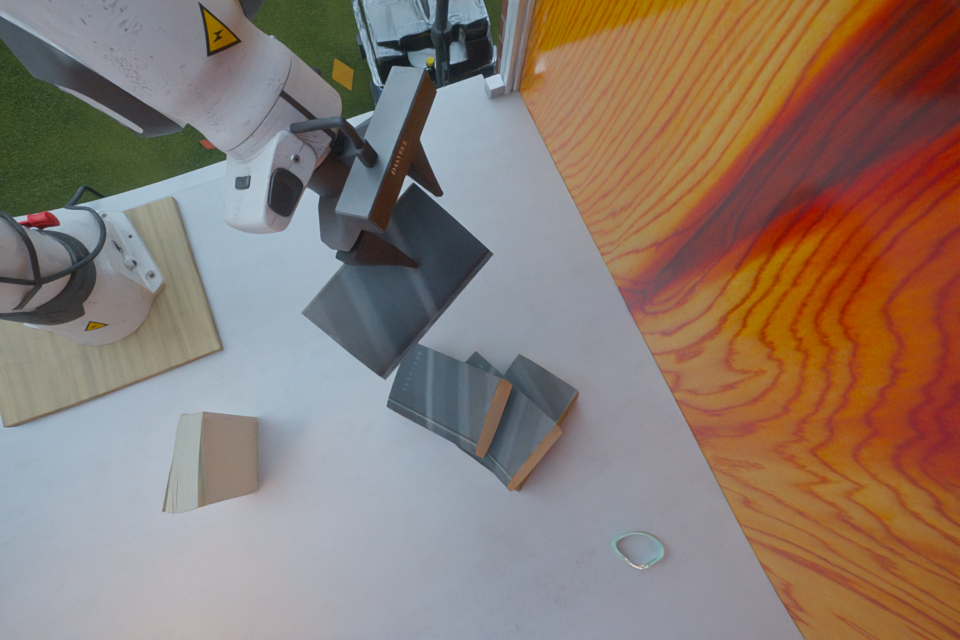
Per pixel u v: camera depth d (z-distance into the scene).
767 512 0.692
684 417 0.818
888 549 0.526
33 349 0.783
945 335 0.384
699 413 0.765
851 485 0.526
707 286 0.620
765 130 0.450
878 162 0.374
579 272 0.868
